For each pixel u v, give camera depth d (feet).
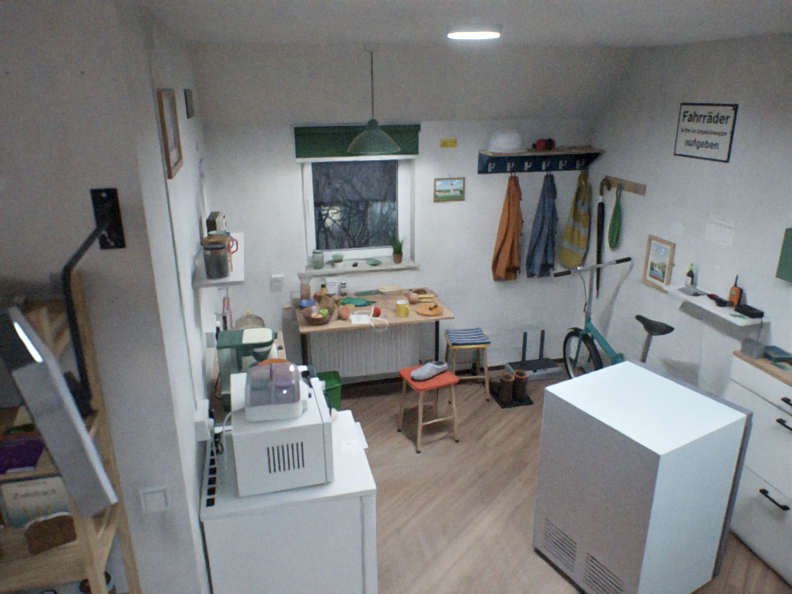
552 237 14.459
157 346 5.203
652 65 12.086
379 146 11.124
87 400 3.469
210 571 6.673
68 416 3.092
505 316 15.458
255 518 6.584
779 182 9.410
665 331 10.818
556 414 8.646
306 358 13.229
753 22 7.493
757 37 9.573
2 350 3.131
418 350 14.727
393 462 12.008
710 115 10.664
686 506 7.855
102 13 4.318
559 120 14.090
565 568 9.070
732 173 10.317
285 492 6.773
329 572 7.072
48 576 4.548
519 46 11.831
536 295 15.479
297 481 6.755
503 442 12.662
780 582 9.036
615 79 13.184
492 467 11.833
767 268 9.774
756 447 9.254
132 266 4.937
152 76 5.729
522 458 12.113
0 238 4.630
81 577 4.585
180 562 5.963
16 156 4.478
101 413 5.118
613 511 7.997
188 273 7.478
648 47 12.157
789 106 9.118
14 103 4.365
